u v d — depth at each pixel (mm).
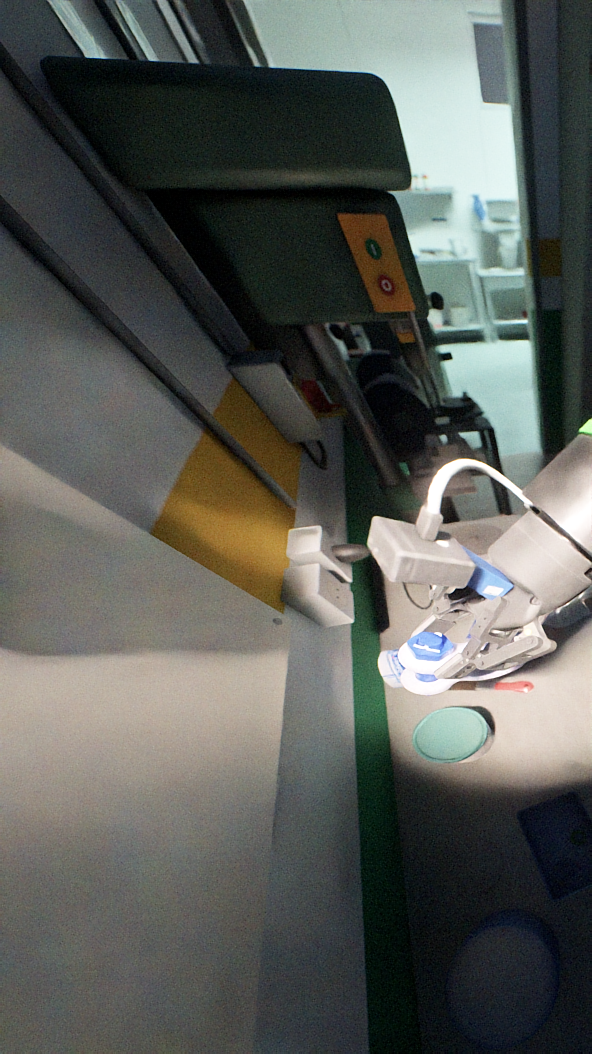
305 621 464
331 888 334
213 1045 187
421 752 478
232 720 275
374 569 820
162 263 431
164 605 256
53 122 339
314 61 3099
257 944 229
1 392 223
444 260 4069
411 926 428
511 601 230
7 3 359
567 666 659
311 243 511
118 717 202
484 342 4991
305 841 325
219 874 223
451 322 4846
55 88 363
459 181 3880
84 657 197
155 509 302
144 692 220
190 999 185
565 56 1326
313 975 281
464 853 475
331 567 514
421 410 1047
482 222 4018
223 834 235
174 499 327
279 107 400
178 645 255
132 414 317
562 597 223
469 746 484
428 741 489
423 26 3079
